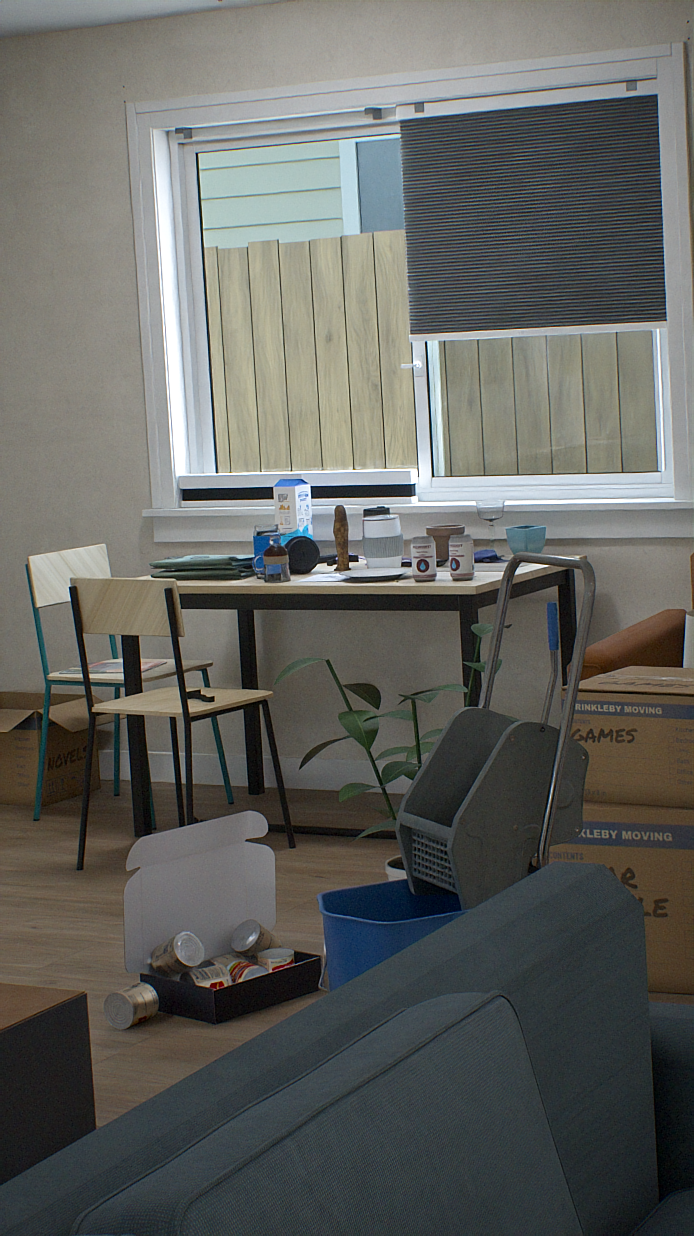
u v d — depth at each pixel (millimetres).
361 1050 2086
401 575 6923
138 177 7898
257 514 7820
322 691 7845
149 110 7845
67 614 8280
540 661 7465
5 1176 4278
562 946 2585
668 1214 2723
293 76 7600
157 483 8019
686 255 7055
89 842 7273
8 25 7769
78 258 8068
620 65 7081
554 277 7309
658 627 6723
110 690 8237
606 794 5402
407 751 5890
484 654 7552
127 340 8020
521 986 2480
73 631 8277
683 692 5262
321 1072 2044
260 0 7518
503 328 7408
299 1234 1828
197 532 7971
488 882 4504
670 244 7081
